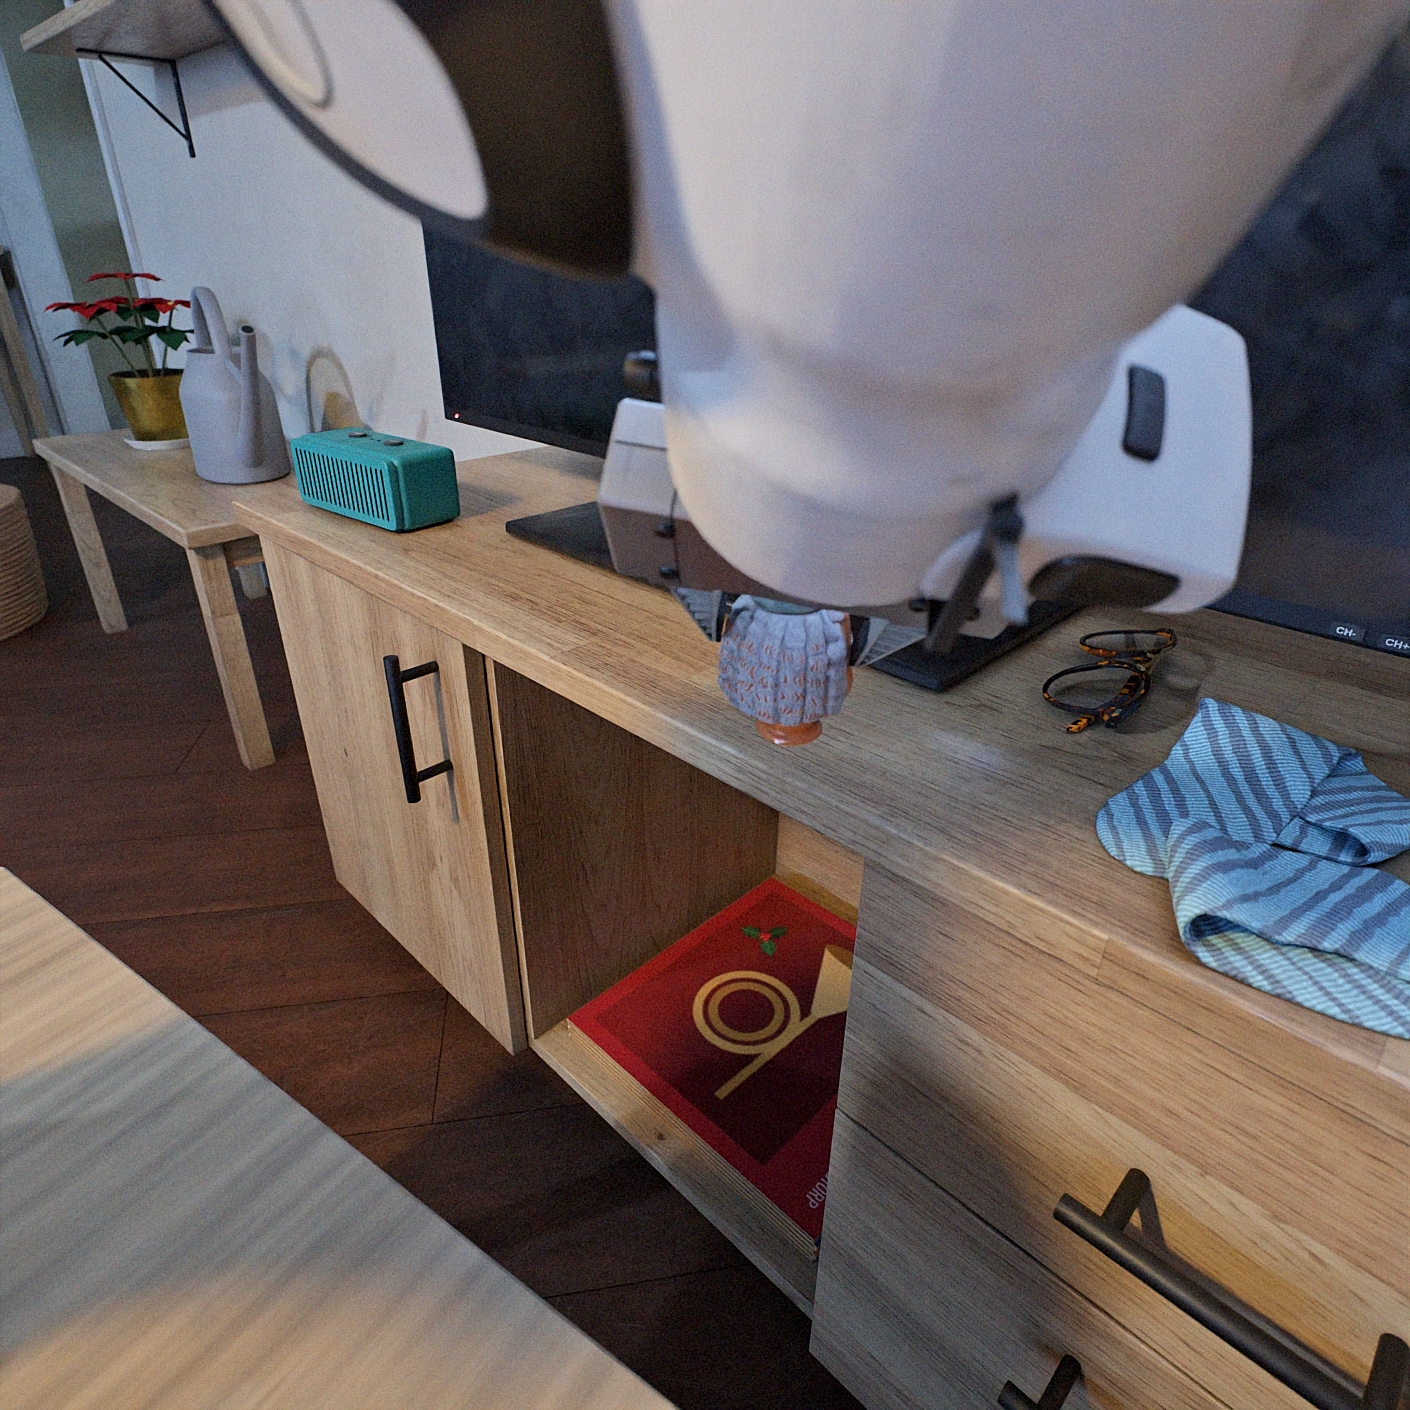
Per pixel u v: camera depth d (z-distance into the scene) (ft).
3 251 10.298
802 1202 2.373
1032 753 1.572
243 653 4.620
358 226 4.678
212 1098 1.261
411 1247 1.077
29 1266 1.053
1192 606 0.647
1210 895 1.132
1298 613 1.551
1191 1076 1.193
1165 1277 1.164
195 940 3.686
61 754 4.996
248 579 7.099
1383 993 1.059
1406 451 1.376
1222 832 1.344
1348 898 1.175
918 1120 1.616
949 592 0.642
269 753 4.899
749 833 3.507
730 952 3.205
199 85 5.451
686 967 3.137
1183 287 0.367
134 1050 1.334
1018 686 1.809
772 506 0.548
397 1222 1.104
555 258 0.440
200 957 3.599
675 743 1.689
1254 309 1.455
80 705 5.518
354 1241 1.083
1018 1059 1.400
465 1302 1.022
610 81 0.344
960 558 0.579
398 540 2.648
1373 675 1.870
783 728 1.272
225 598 4.467
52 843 4.265
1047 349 0.368
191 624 6.682
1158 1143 1.265
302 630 3.090
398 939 3.438
